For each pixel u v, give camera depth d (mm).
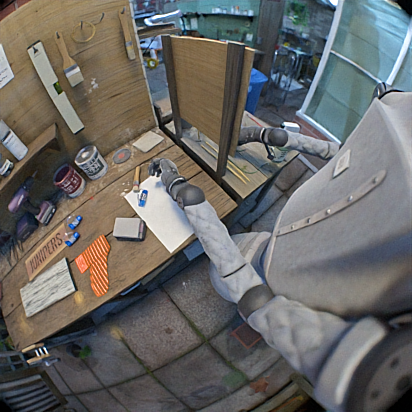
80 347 872
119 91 520
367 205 125
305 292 190
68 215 575
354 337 65
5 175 304
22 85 222
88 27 235
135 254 506
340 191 197
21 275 427
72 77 330
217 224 358
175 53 406
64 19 153
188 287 1207
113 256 501
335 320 116
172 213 570
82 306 411
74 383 617
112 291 446
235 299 301
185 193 376
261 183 669
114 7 220
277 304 210
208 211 367
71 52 272
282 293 243
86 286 446
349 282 124
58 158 532
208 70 370
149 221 558
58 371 645
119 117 615
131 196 605
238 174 691
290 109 2350
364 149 163
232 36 1921
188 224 551
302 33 2184
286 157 739
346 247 134
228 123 438
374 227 100
